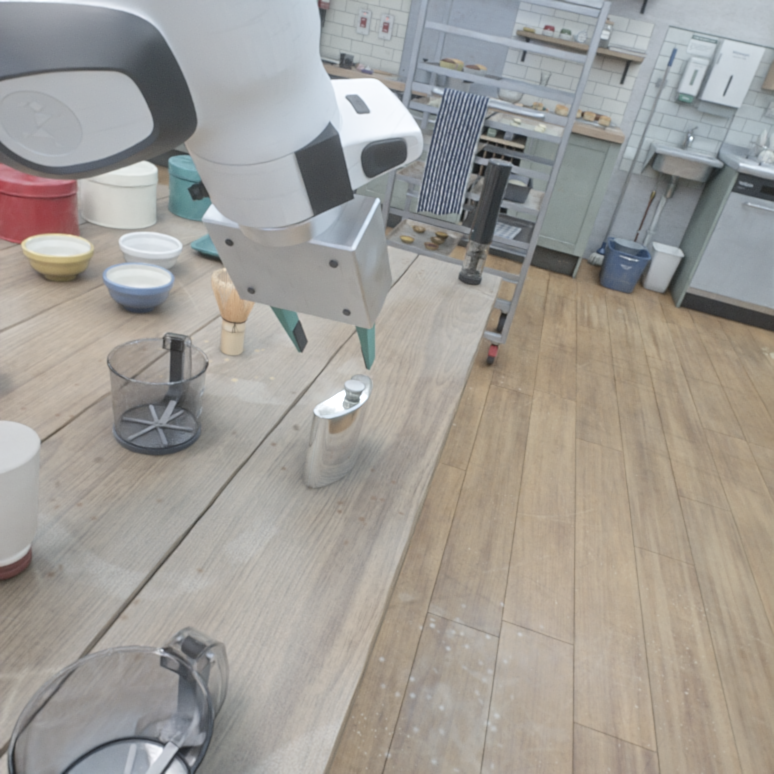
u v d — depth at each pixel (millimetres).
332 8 4347
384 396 801
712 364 3336
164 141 302
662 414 2717
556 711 1384
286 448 670
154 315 869
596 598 1700
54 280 902
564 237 4059
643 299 4079
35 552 495
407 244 2721
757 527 2132
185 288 964
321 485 625
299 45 298
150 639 450
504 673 1441
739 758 1373
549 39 3942
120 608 468
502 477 2092
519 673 1449
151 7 265
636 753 1336
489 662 1459
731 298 4005
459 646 1481
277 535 560
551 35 3965
